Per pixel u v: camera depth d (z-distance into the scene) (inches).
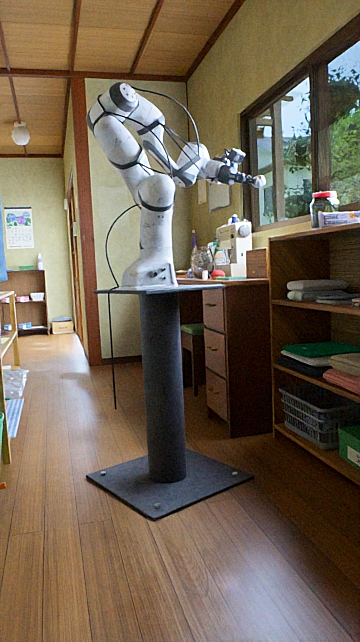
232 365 86.55
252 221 124.29
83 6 114.03
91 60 144.41
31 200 256.29
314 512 60.04
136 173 66.31
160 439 68.73
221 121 133.05
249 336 86.86
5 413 79.36
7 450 79.96
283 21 95.37
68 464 79.21
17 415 95.78
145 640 40.13
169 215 66.56
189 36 132.20
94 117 66.26
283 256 83.56
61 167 258.56
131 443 87.74
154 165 161.40
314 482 68.38
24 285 258.65
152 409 68.68
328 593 44.85
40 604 45.17
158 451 69.05
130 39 132.29
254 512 60.87
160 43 135.61
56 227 260.81
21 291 258.55
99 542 55.61
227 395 87.82
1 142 227.95
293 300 79.61
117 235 160.47
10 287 256.94
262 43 105.14
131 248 162.03
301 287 76.49
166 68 153.20
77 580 48.68
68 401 118.78
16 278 257.29
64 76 150.90
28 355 190.60
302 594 44.94
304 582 46.67
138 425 97.85
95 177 156.95
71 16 118.31
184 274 131.57
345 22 76.92
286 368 79.99
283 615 42.29
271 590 45.77
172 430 68.72
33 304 260.73
